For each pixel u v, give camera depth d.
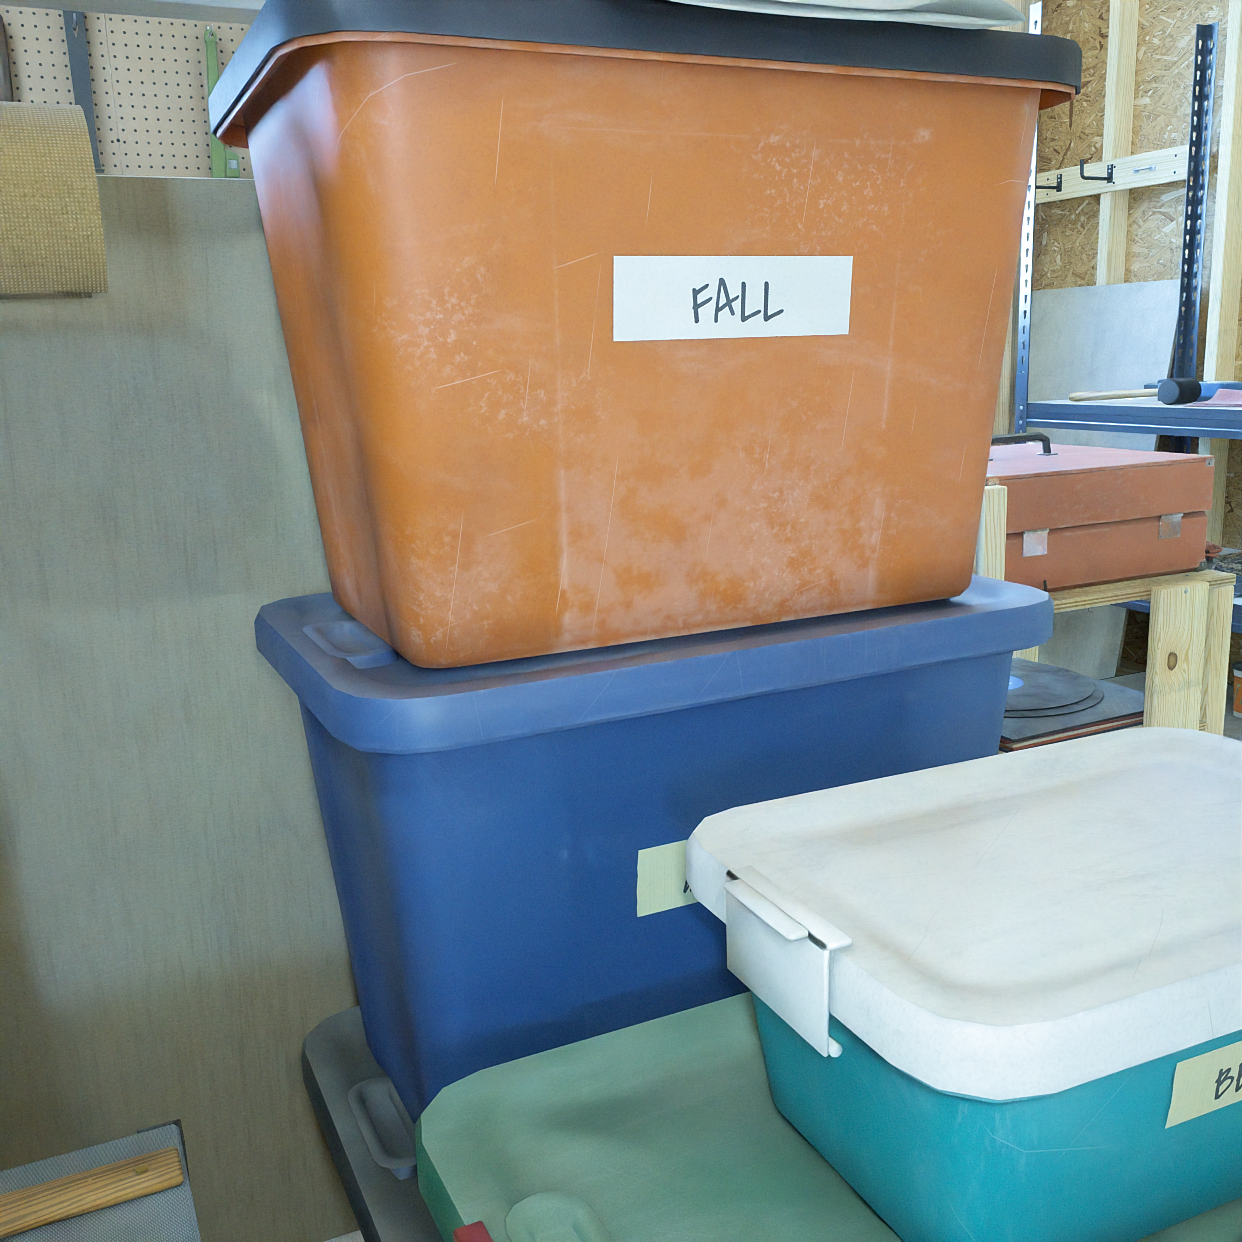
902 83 0.861
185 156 2.797
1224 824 0.730
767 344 0.878
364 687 0.798
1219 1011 0.558
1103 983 0.550
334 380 0.893
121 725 1.217
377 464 0.805
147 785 1.244
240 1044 1.370
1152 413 2.821
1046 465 1.628
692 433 0.872
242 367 1.173
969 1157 0.570
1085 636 3.682
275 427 1.201
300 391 0.991
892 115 0.864
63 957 1.256
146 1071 1.330
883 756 0.983
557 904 0.874
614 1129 0.753
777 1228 0.664
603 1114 0.768
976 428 0.971
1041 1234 0.595
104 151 2.725
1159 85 3.512
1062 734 1.641
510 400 0.801
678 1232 0.663
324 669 0.848
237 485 1.201
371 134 0.727
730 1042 0.851
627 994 0.932
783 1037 0.712
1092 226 3.791
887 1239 0.653
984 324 0.947
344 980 1.404
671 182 0.814
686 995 0.959
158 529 1.181
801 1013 0.608
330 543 1.012
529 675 0.814
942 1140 0.576
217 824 1.288
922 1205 0.606
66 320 1.097
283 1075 1.404
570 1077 0.811
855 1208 0.677
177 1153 0.899
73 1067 1.293
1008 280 0.950
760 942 0.639
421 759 0.802
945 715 0.992
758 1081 0.797
